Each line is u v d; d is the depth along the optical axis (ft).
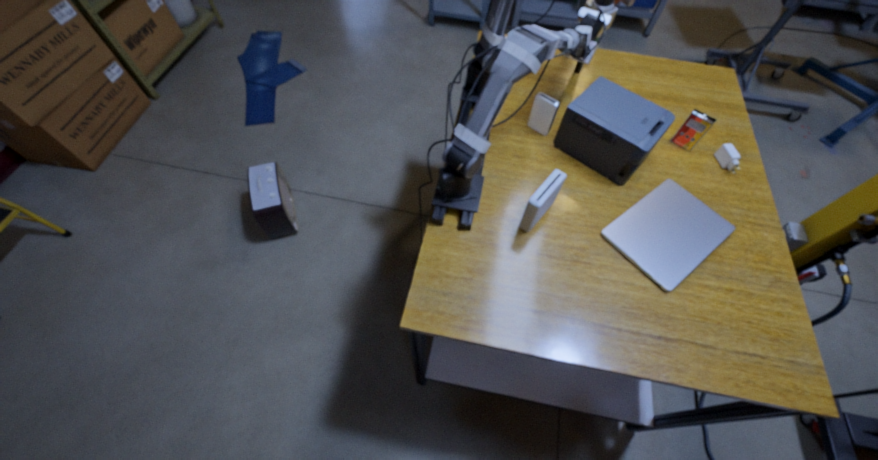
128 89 7.581
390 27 9.895
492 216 3.407
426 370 4.830
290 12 10.079
